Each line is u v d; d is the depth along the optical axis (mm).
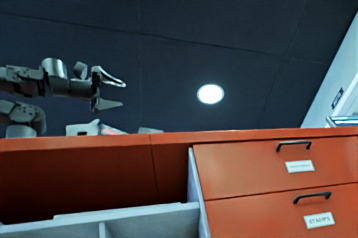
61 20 1969
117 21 2069
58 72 931
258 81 2897
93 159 839
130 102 2696
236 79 2801
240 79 2814
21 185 851
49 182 873
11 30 1941
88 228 770
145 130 937
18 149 738
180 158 946
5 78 846
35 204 946
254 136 971
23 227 695
